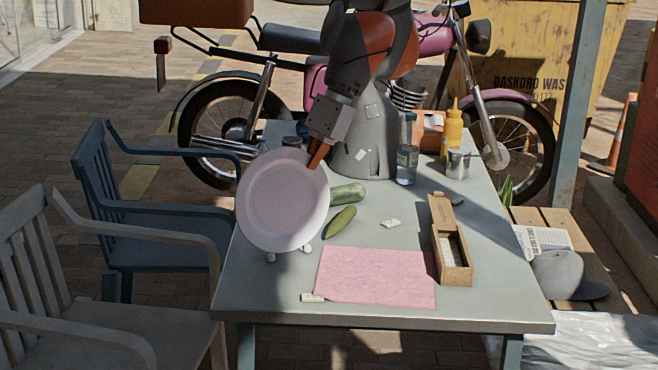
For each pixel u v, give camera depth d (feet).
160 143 15.595
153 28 25.450
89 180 7.618
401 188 7.587
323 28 5.990
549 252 8.013
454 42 12.060
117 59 21.576
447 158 7.866
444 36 11.832
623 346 7.037
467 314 5.529
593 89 15.560
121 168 14.332
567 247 8.786
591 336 7.101
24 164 14.301
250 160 12.271
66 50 22.224
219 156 9.267
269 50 11.932
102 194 7.743
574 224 9.411
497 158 12.653
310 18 28.210
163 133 16.166
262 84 12.099
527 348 6.927
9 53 21.600
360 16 5.923
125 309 7.355
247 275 5.897
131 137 15.878
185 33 24.995
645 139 11.763
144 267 8.126
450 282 5.875
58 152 14.928
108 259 8.176
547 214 9.645
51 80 19.381
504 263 6.259
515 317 5.523
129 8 24.496
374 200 7.293
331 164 7.960
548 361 6.742
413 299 5.667
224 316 5.481
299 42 11.866
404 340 9.618
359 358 9.231
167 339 6.936
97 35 24.138
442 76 12.408
